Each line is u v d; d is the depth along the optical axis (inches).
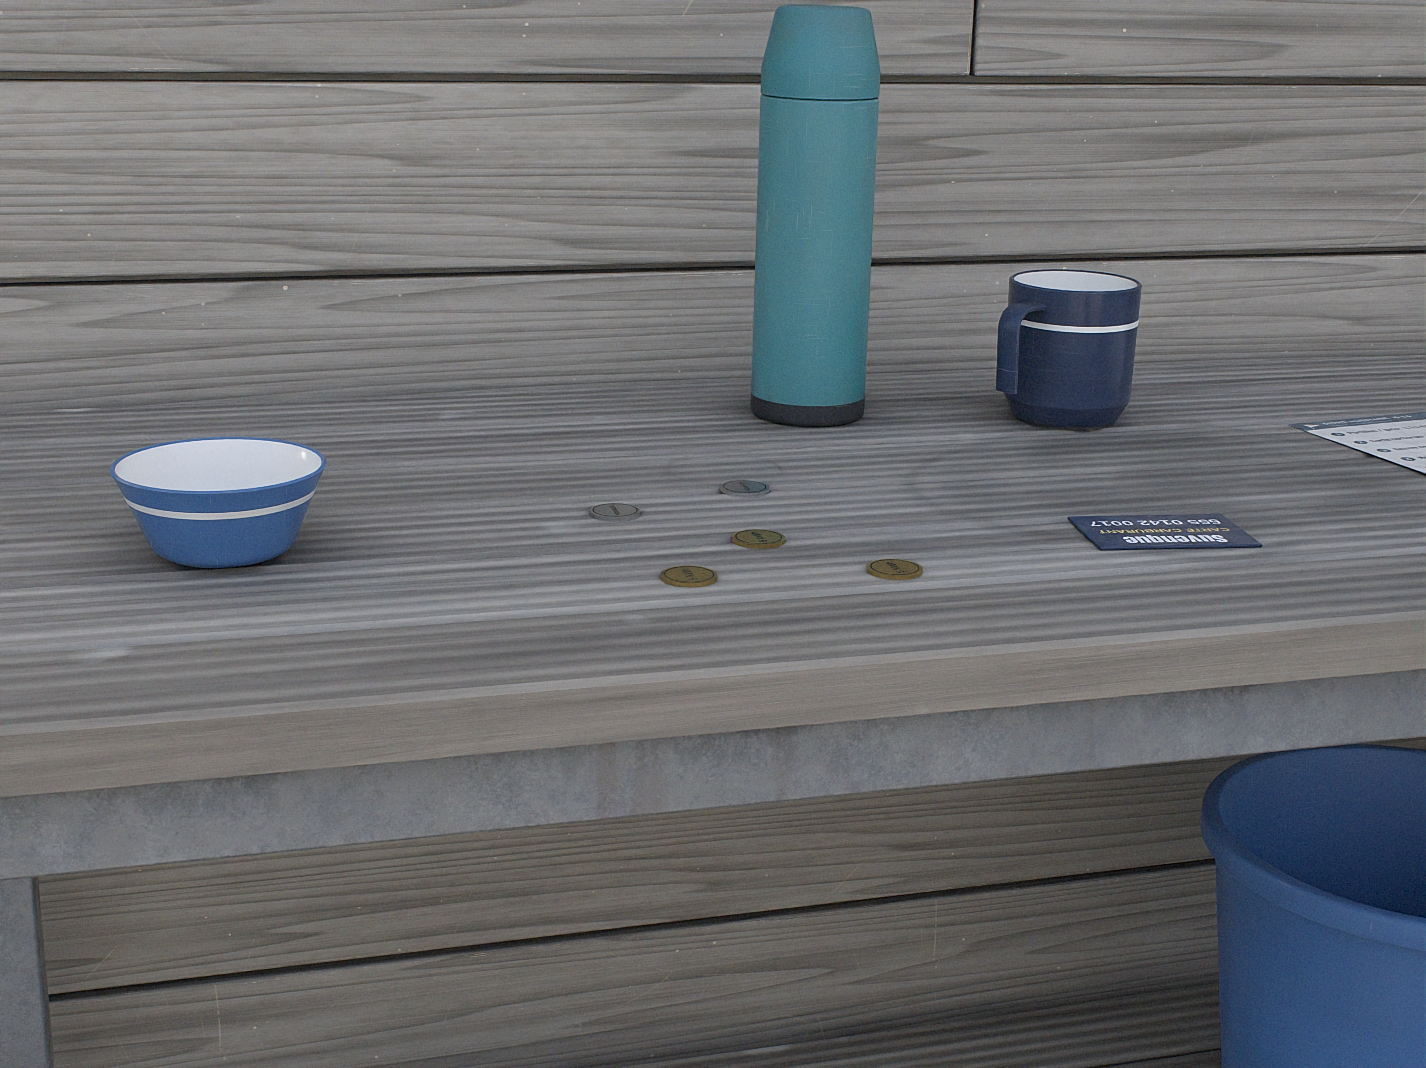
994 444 46.44
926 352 54.94
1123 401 48.01
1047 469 44.39
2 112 46.44
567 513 40.14
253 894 54.10
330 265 49.62
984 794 59.80
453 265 50.50
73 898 52.69
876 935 60.18
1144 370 54.80
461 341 51.17
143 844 30.57
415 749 30.82
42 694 30.19
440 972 56.38
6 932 49.11
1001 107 53.39
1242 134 55.65
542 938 57.41
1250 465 45.17
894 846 59.45
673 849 57.36
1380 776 55.08
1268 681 34.99
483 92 49.41
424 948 56.05
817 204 45.91
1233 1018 50.97
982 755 34.38
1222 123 55.37
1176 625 34.52
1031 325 47.33
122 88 47.02
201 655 31.95
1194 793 61.98
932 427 47.88
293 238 49.17
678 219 51.79
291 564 36.54
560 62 49.78
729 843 57.82
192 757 29.84
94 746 29.37
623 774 32.54
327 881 54.60
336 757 30.49
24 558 36.49
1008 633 33.91
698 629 33.71
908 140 52.93
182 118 47.60
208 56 47.40
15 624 33.11
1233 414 49.98
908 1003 61.27
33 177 47.05
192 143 47.84
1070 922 62.08
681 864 57.58
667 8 50.13
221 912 54.00
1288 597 36.15
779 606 34.96
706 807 33.16
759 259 47.22
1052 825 60.84
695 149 51.36
